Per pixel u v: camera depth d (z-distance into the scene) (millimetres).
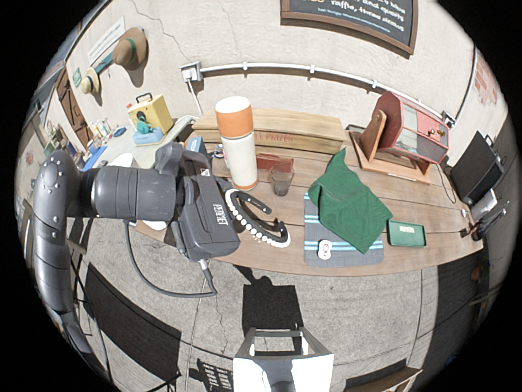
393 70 439
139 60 492
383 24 259
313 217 454
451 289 591
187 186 214
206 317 797
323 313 814
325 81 611
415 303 689
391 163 571
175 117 903
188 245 176
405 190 506
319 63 543
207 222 208
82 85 393
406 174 535
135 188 141
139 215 151
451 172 546
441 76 294
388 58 401
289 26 415
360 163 576
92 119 866
